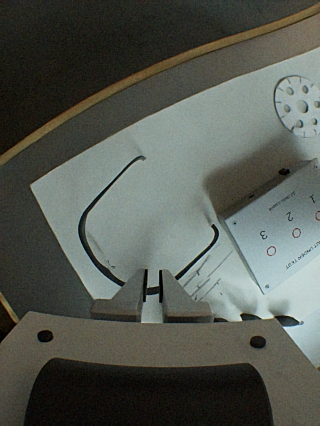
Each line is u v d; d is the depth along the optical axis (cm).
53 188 38.0
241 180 37.9
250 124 36.6
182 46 107.1
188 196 38.3
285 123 36.1
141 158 34.4
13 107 110.7
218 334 8.4
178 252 39.6
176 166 37.6
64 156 37.3
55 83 109.4
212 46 34.8
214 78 35.5
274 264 34.0
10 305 41.3
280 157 37.4
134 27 105.1
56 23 103.8
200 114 36.4
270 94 35.8
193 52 35.0
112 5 102.7
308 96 35.3
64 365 5.1
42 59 107.0
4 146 113.8
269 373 6.1
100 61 108.0
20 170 37.5
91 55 107.4
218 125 36.6
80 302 41.0
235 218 32.9
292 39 34.1
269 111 36.2
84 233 35.5
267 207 32.7
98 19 104.0
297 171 32.1
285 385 5.5
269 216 32.9
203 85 35.7
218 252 39.6
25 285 40.6
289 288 40.8
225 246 39.5
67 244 39.3
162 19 104.4
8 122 111.9
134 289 13.5
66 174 37.6
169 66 35.5
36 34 104.5
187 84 35.7
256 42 34.4
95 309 9.9
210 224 38.9
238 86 35.6
